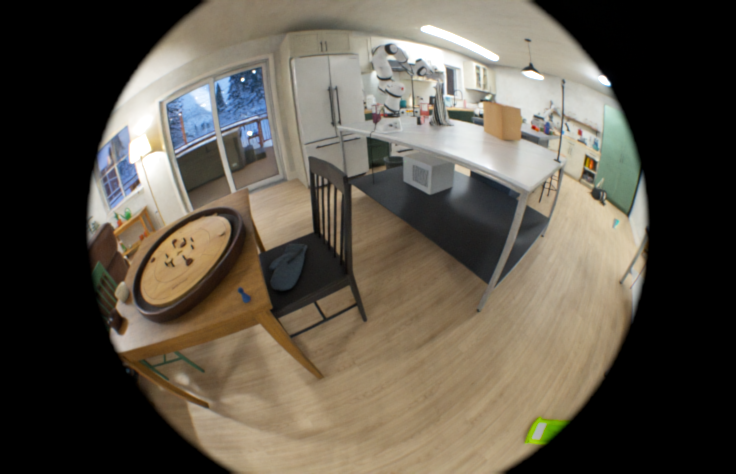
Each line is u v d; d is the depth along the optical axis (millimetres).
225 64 1707
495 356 871
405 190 2042
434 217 1632
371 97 2602
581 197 2269
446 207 1742
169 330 343
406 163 2069
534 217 1526
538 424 377
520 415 501
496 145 1160
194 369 783
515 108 1179
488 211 1652
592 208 1964
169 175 1974
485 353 906
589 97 1763
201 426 441
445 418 643
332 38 1856
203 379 745
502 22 1143
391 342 1070
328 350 1045
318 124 2300
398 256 1643
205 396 646
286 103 2423
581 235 1527
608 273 981
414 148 1187
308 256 1029
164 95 1330
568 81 2081
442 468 381
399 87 1229
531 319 991
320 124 2312
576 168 2731
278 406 727
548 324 910
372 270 1545
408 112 2933
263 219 2263
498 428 492
